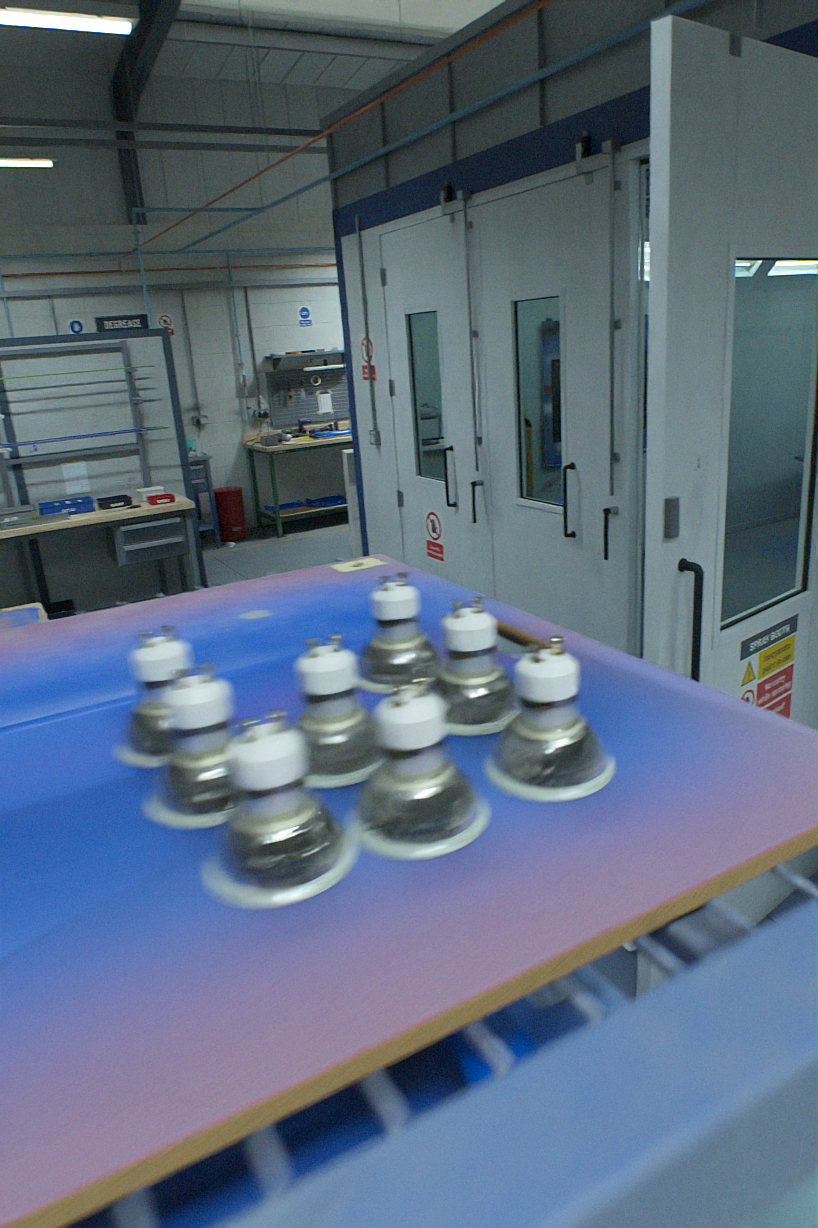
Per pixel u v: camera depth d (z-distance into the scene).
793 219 1.939
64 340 5.363
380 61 7.962
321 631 0.503
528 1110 0.118
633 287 3.078
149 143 6.554
